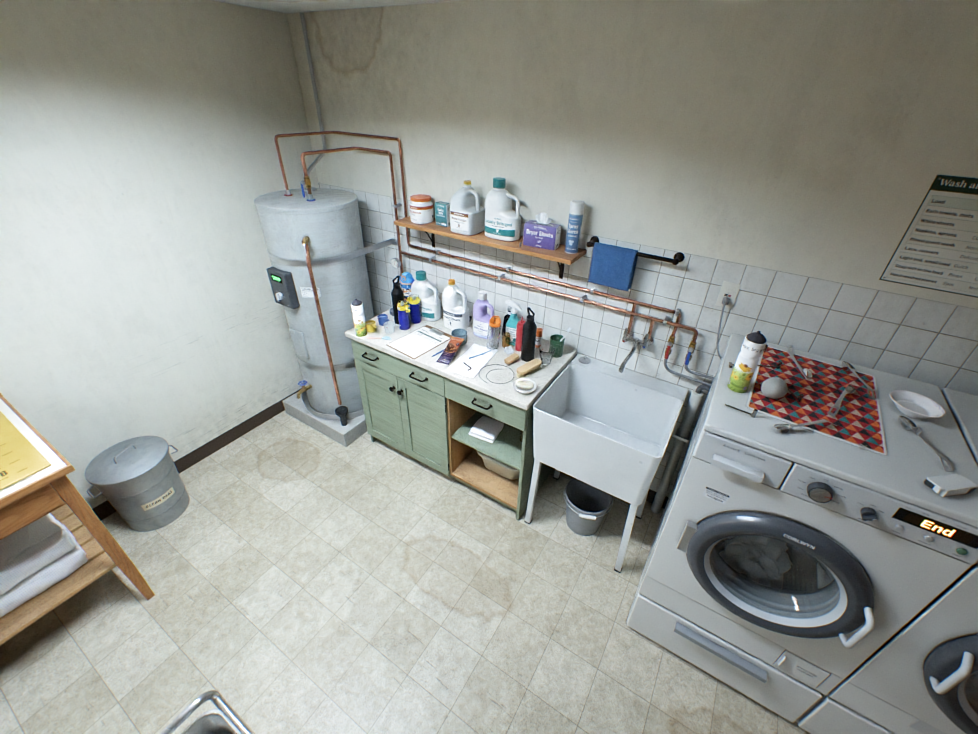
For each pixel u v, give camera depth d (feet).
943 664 3.884
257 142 8.066
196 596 6.670
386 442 9.212
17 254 5.849
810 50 4.480
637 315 6.665
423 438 8.411
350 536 7.641
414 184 8.031
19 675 5.724
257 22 7.457
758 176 5.199
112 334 7.047
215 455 9.177
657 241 6.169
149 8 6.224
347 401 9.600
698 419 6.689
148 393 7.784
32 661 5.865
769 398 4.581
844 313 5.368
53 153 5.847
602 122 5.844
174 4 6.446
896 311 5.084
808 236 5.205
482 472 8.557
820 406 4.490
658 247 6.200
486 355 7.465
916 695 4.329
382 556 7.337
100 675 5.754
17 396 6.289
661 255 6.229
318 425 9.745
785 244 5.366
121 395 7.427
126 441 7.539
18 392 6.285
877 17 4.139
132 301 7.144
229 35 7.164
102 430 7.344
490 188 7.218
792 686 5.177
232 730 3.578
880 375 5.063
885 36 4.166
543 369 7.160
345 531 7.723
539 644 6.251
